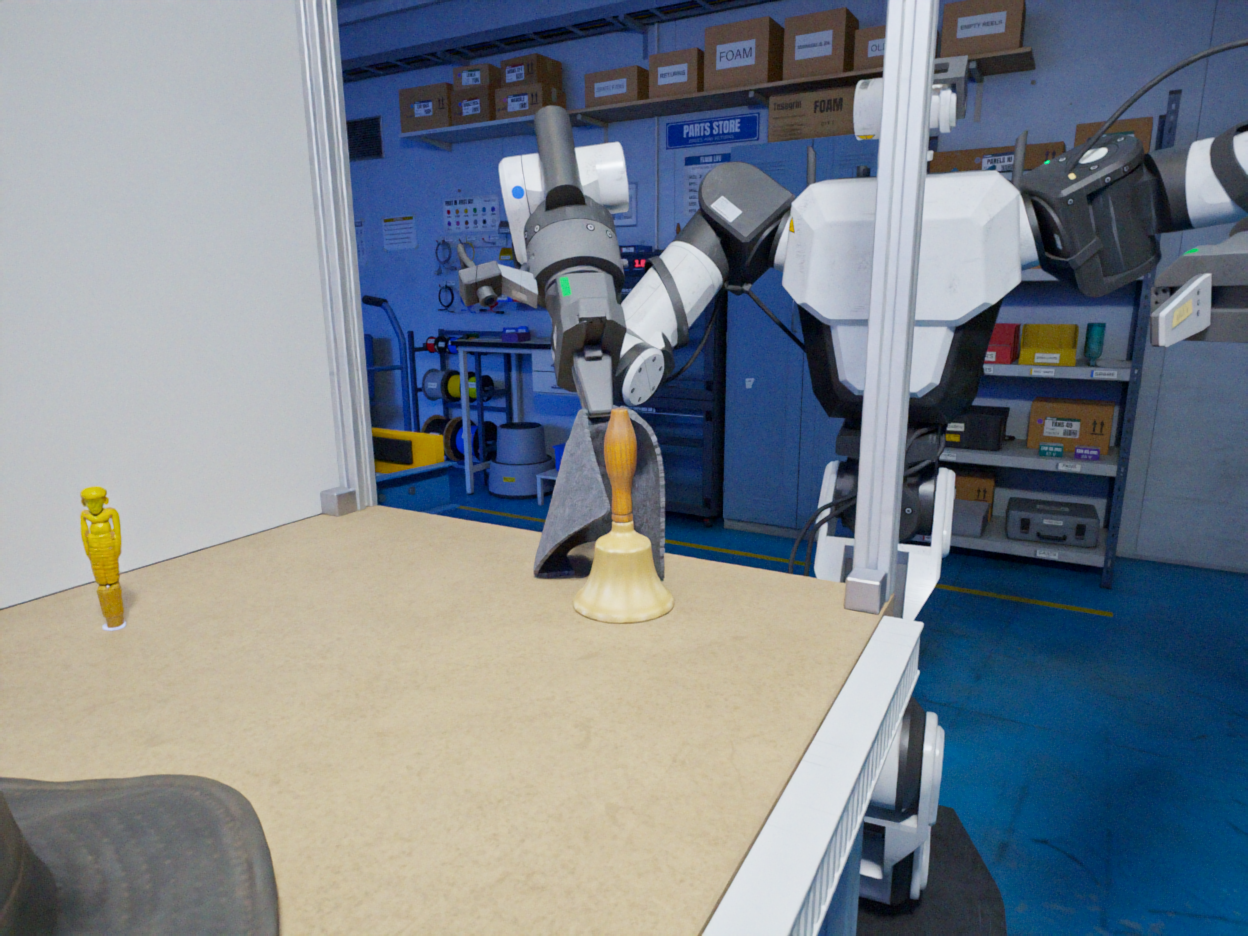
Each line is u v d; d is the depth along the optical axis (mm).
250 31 767
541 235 709
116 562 587
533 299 715
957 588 3135
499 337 4558
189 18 715
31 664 538
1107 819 1763
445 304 5117
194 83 725
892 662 542
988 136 3427
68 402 660
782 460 3704
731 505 3884
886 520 624
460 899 328
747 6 3812
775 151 3433
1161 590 3105
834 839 384
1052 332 3347
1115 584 3171
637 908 323
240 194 776
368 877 340
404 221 5143
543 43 4390
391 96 4989
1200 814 1779
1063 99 3268
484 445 4789
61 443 658
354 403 891
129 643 570
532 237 719
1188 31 3029
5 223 608
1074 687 2350
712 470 3803
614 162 745
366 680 514
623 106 3913
